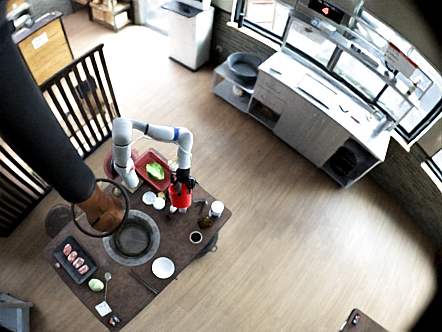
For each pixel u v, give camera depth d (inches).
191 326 75.17
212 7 103.54
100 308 52.93
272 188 102.18
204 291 81.91
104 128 112.18
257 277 84.82
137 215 65.77
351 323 51.02
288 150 111.37
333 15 64.59
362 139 76.09
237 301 80.31
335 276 84.19
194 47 117.62
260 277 84.82
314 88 85.58
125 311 53.31
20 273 77.33
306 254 89.09
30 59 100.40
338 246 90.45
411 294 75.36
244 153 109.36
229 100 117.10
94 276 57.00
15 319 59.51
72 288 54.60
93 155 105.33
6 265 77.70
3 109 12.88
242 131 114.82
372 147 74.81
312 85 86.28
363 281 82.16
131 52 139.06
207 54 129.78
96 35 149.02
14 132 15.03
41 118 16.77
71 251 59.33
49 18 94.00
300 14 73.77
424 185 80.62
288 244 91.11
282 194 101.09
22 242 83.95
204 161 106.60
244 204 98.46
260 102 109.87
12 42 11.26
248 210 97.34
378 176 103.64
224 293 81.73
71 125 84.81
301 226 94.69
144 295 55.86
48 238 86.42
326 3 62.97
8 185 73.45
